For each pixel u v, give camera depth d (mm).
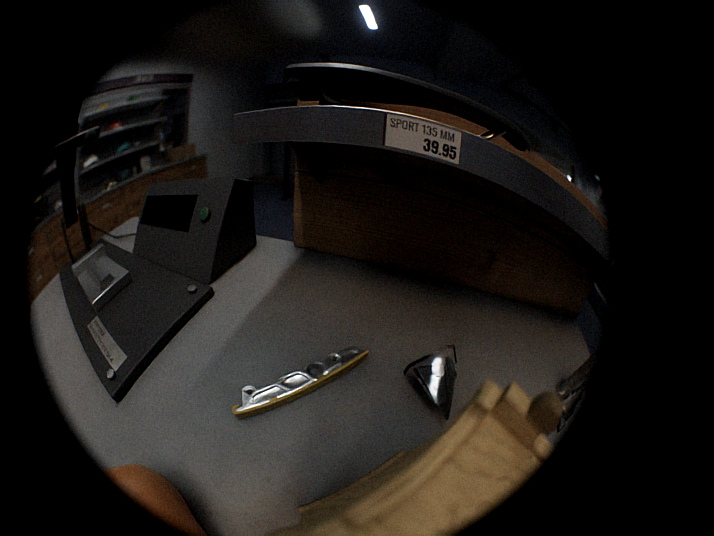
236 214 307
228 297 269
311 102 246
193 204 297
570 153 1385
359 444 133
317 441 135
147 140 1711
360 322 247
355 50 2265
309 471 112
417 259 318
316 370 194
